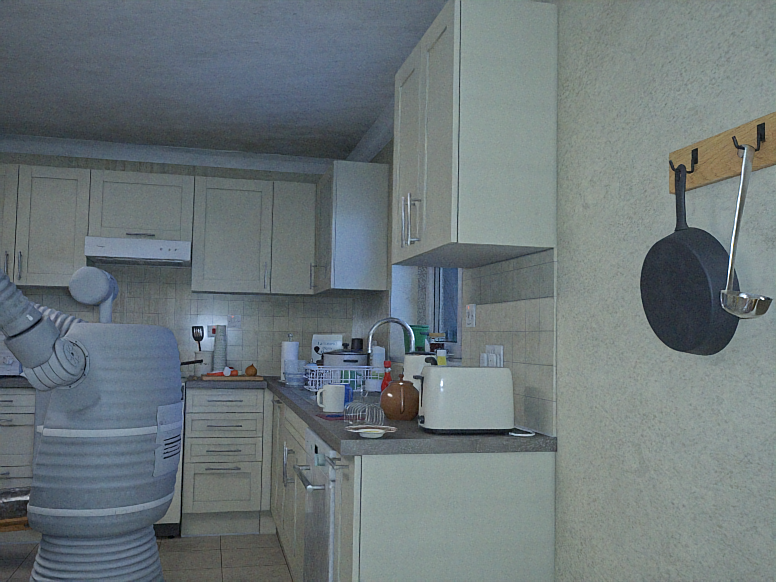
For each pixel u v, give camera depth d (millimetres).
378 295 4336
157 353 2200
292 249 4736
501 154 2105
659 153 1656
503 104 2115
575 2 2072
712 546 1440
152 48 3167
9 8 2801
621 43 1827
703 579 1463
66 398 2079
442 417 2088
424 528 1994
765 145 1310
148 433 2145
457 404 2095
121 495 2093
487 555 2031
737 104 1413
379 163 4474
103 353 2092
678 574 1540
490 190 2091
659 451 1619
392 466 1983
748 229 1372
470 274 2808
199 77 3513
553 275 2126
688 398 1527
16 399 4082
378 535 1964
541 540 2070
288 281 4719
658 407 1628
